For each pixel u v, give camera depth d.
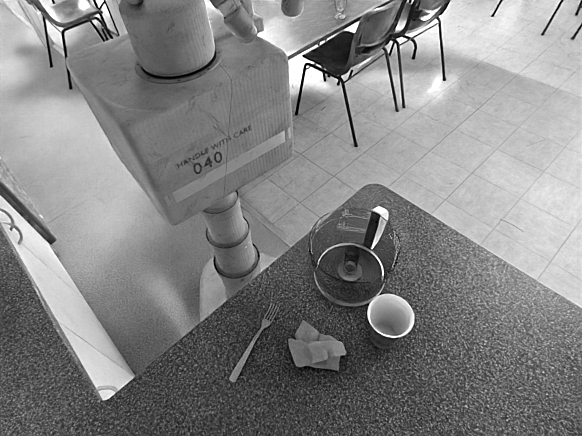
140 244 2.102
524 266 1.875
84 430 0.773
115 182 2.423
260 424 0.761
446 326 0.863
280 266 0.989
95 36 3.731
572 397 0.758
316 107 2.792
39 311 0.949
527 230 2.007
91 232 2.176
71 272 2.013
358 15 2.072
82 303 1.638
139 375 0.836
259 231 2.109
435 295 0.912
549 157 2.331
